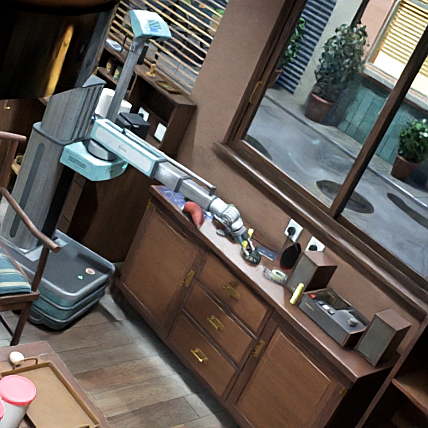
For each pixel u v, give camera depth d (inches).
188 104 164.41
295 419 129.81
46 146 138.69
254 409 136.38
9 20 6.35
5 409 95.69
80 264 152.76
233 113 159.21
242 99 157.90
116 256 179.35
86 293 148.80
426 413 116.68
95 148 138.36
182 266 148.69
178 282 149.65
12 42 6.52
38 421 101.09
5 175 133.25
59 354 142.25
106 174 139.61
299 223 147.71
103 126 137.68
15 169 180.36
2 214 178.94
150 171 133.95
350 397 124.73
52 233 154.15
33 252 149.08
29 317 146.98
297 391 129.33
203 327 144.80
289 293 135.77
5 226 147.37
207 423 142.04
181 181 131.29
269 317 133.17
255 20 154.22
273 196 152.16
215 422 143.25
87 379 139.22
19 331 131.35
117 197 167.47
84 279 148.46
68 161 138.48
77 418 104.56
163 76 175.55
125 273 161.00
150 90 176.79
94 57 8.16
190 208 145.31
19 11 6.39
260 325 134.61
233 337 139.17
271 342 133.22
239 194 158.65
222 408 147.88
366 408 134.02
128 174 165.43
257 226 155.38
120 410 135.44
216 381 142.58
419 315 130.00
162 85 166.95
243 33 156.61
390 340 122.14
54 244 124.12
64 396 107.38
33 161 140.67
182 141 170.41
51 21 6.79
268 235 153.36
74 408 106.06
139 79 172.83
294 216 148.54
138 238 157.66
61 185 145.96
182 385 149.15
